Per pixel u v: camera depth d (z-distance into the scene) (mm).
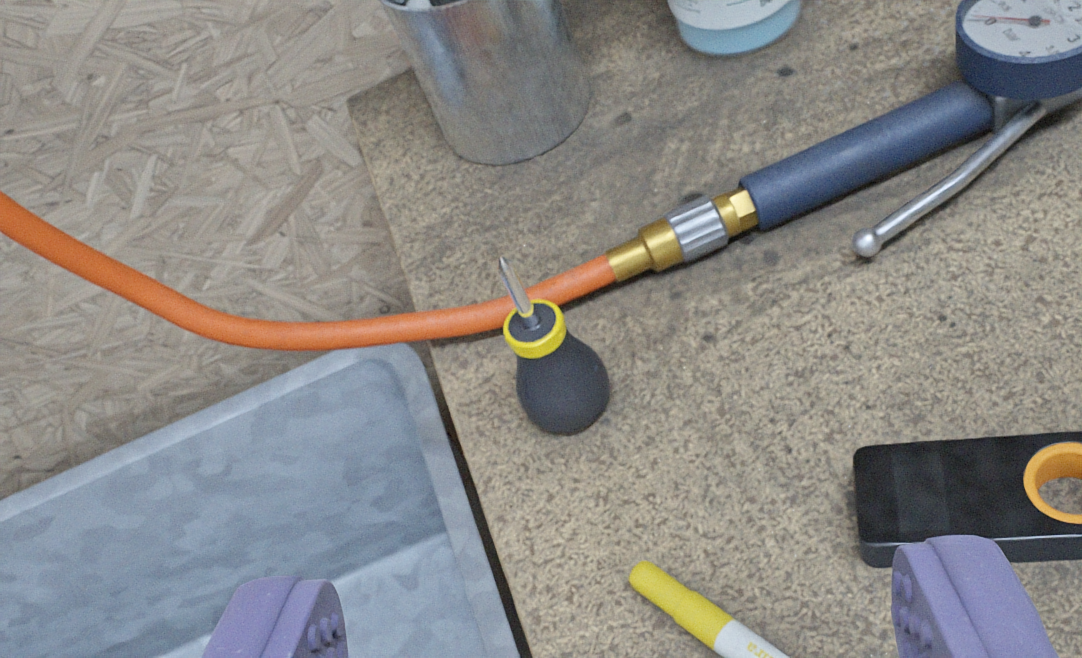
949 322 457
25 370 731
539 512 456
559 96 565
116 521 763
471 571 612
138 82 616
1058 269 457
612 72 605
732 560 422
